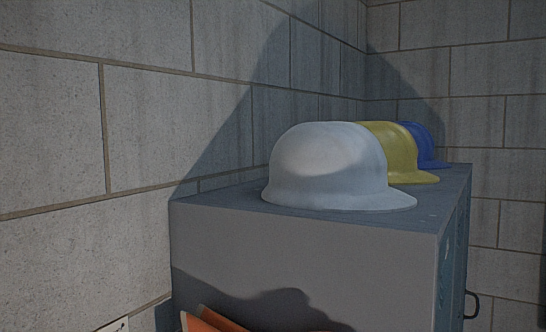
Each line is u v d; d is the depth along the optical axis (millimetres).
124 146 605
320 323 559
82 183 545
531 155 1437
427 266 475
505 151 1480
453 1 1510
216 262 646
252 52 908
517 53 1423
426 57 1584
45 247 502
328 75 1328
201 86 756
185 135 723
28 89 474
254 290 613
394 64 1650
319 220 542
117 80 588
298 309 575
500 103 1470
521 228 1480
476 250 1570
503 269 1527
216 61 793
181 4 698
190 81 728
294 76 1104
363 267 517
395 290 498
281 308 591
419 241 477
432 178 860
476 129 1522
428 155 1118
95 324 573
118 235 603
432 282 474
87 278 559
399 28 1624
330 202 592
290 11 1063
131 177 619
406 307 494
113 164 589
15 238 469
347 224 521
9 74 454
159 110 664
